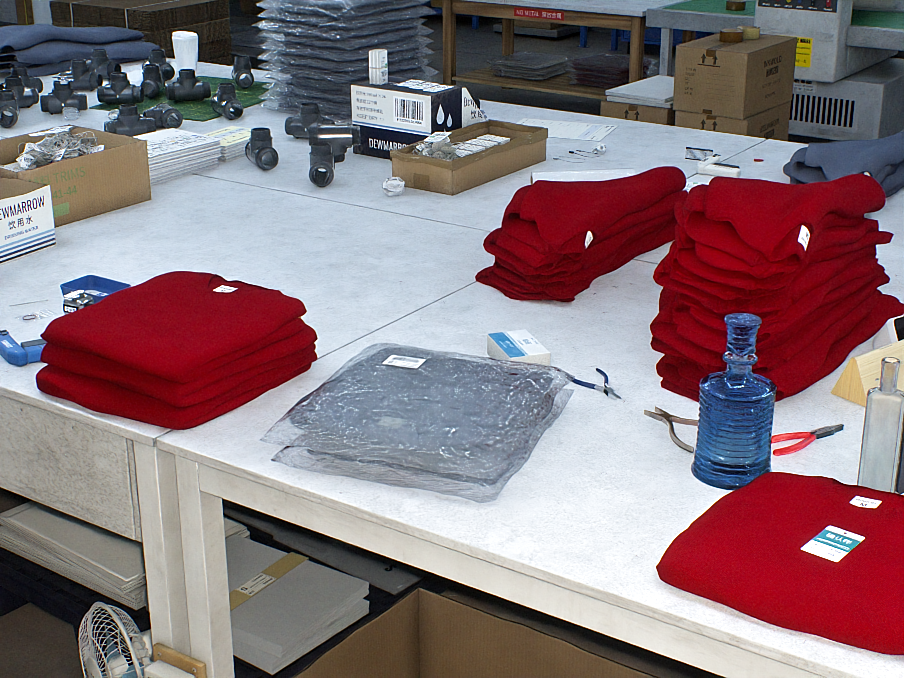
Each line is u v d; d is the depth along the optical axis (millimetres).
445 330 2597
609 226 2788
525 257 2712
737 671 1694
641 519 1919
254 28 10424
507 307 2712
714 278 2260
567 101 8900
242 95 4612
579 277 2747
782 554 1750
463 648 2644
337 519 2014
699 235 2287
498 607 3372
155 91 4534
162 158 3571
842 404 2278
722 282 2248
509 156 3642
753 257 2223
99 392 2246
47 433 2353
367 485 2016
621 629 1777
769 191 2353
